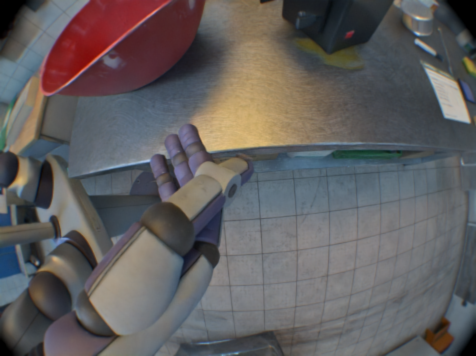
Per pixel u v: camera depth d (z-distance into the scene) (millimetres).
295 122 230
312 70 229
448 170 922
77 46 173
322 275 1063
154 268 59
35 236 272
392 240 1007
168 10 106
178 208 76
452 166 911
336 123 224
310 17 145
